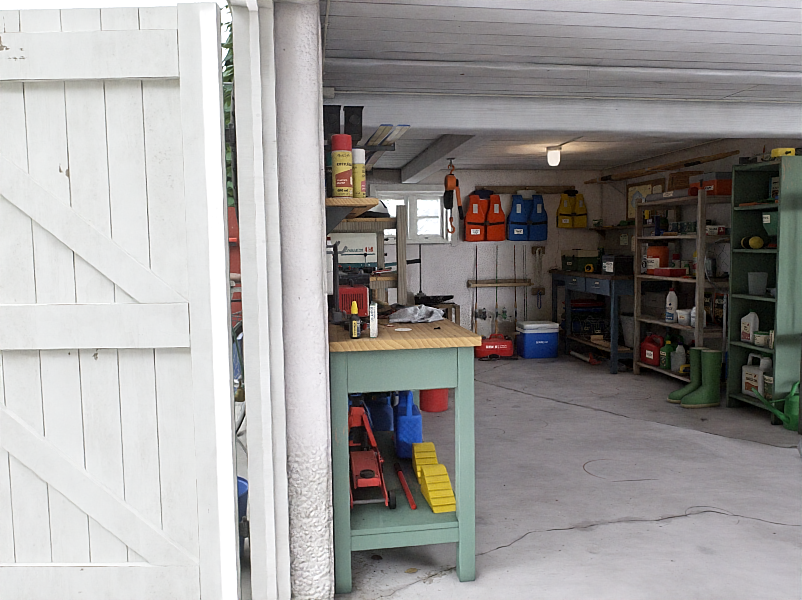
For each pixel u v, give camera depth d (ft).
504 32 7.608
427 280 21.622
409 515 7.172
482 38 7.812
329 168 7.743
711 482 9.834
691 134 11.823
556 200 22.117
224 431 5.983
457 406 6.920
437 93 10.587
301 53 6.060
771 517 8.569
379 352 6.711
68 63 5.742
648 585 6.919
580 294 22.522
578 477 10.122
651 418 13.418
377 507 7.403
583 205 21.818
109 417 6.075
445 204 15.324
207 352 5.927
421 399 14.267
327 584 6.489
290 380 6.273
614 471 10.361
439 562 7.484
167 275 5.956
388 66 8.714
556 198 22.112
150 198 5.902
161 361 6.022
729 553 7.599
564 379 17.340
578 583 6.978
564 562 7.444
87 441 6.098
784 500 9.117
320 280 6.252
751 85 10.410
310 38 6.062
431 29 7.464
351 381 6.688
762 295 13.470
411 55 8.473
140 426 6.076
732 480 9.902
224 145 5.877
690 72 9.296
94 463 6.114
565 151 17.695
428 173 18.379
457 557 7.111
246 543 8.031
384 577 7.162
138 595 6.128
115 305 5.908
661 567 7.299
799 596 6.669
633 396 15.341
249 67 5.910
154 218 5.916
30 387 6.066
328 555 6.473
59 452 6.064
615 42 8.051
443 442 11.998
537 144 16.346
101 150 5.876
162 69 5.730
